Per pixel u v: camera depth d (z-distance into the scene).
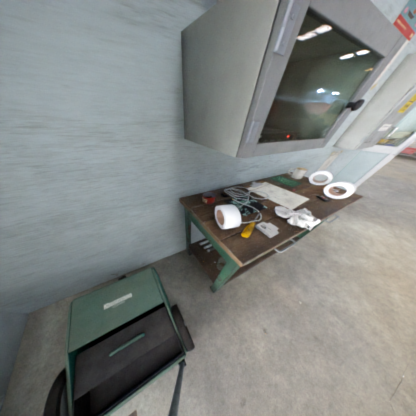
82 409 0.558
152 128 0.459
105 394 0.619
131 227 0.755
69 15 0.259
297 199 0.786
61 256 0.670
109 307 0.758
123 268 1.035
